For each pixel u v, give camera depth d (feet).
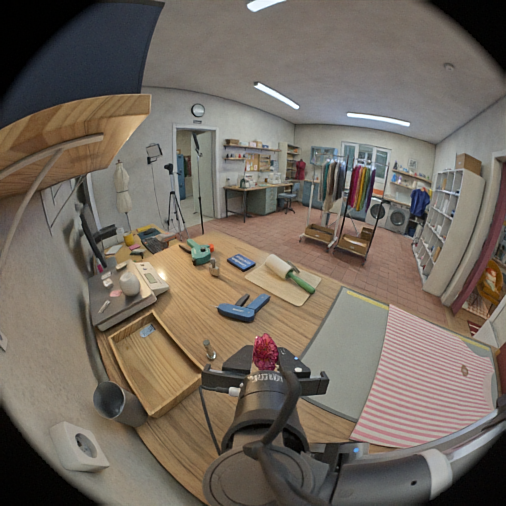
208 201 12.648
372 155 12.882
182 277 2.079
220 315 1.596
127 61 0.177
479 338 1.529
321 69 4.420
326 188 7.901
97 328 1.145
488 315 3.075
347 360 1.140
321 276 2.219
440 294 5.136
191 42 2.451
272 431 0.183
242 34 2.417
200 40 2.450
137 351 1.064
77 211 2.789
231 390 0.457
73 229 2.088
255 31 2.273
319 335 1.398
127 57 0.165
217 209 12.541
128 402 0.530
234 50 3.397
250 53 3.673
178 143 17.115
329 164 7.181
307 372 0.541
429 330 1.204
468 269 3.601
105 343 1.038
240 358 0.662
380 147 11.934
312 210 16.417
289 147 16.658
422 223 10.198
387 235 11.842
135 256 3.160
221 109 9.050
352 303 1.746
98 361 0.989
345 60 3.250
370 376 0.966
